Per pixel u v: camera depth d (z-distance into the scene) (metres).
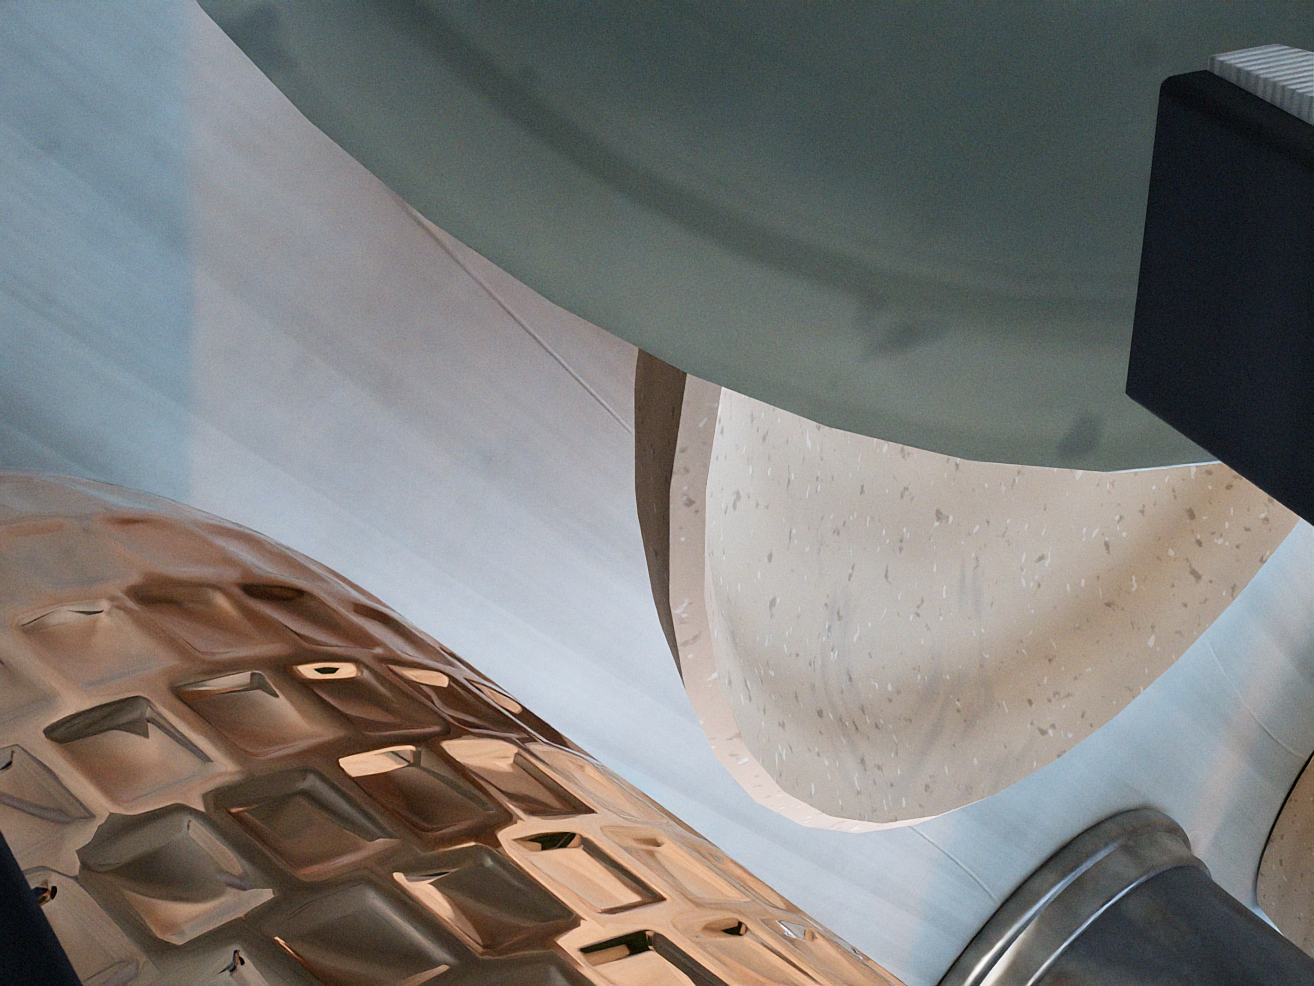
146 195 0.210
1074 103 0.168
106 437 0.220
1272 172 0.071
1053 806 0.425
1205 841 0.495
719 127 0.174
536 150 0.173
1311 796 0.514
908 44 0.173
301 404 0.237
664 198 0.173
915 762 0.292
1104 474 0.322
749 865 0.352
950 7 0.173
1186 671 0.441
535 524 0.275
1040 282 0.164
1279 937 0.443
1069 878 0.432
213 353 0.225
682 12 0.175
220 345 0.226
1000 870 0.422
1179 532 0.329
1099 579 0.323
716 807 0.337
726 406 0.251
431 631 0.270
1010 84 0.170
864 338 0.169
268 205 0.222
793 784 0.264
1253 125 0.072
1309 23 0.155
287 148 0.220
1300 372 0.072
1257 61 0.075
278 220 0.223
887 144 0.172
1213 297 0.075
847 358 0.169
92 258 0.209
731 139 0.174
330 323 0.235
